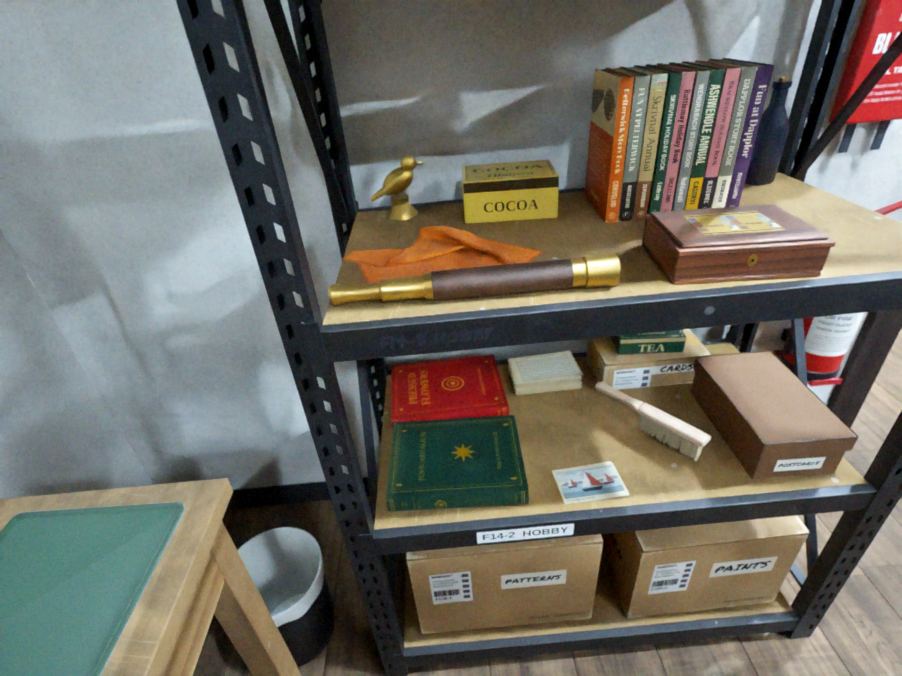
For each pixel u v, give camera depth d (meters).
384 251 0.946
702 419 1.207
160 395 1.541
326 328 0.734
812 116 1.145
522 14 1.044
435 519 1.026
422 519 1.028
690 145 0.914
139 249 1.281
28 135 1.121
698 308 0.736
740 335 1.431
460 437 1.158
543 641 1.274
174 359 1.471
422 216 1.127
